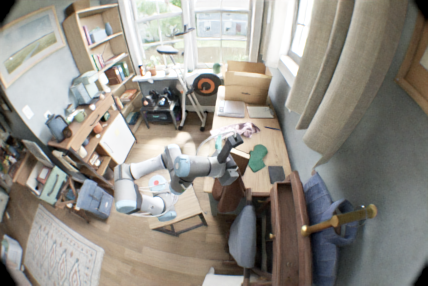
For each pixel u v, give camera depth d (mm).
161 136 1971
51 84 752
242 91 1120
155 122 2169
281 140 926
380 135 227
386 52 121
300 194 399
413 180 109
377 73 161
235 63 1183
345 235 253
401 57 115
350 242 208
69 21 605
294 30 814
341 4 168
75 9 569
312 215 389
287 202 438
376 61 141
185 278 893
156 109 1799
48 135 805
